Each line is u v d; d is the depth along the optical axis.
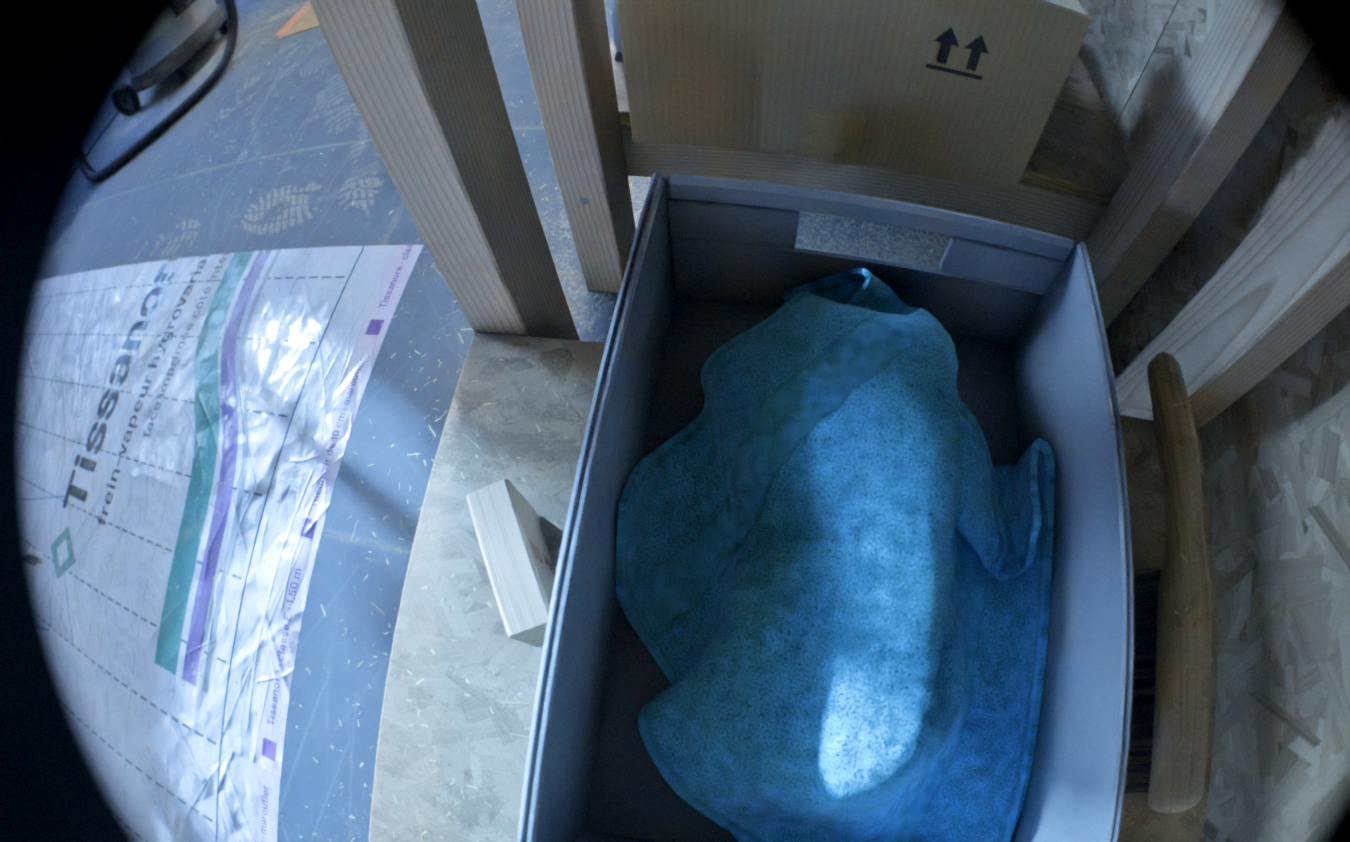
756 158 0.568
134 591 0.530
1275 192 0.342
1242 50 0.272
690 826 0.311
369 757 0.492
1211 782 0.351
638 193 0.745
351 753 0.491
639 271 0.309
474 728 0.333
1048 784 0.273
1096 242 0.553
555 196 0.744
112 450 0.602
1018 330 0.413
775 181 0.594
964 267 0.364
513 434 0.404
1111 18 0.574
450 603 0.361
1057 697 0.290
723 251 0.386
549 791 0.230
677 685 0.299
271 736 0.488
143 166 0.867
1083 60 0.676
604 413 0.279
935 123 0.444
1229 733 0.350
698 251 0.389
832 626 0.290
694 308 0.435
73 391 0.640
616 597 0.350
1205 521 0.385
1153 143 0.426
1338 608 0.263
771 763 0.268
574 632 0.260
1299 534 0.320
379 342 0.662
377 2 0.183
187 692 0.492
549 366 0.423
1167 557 0.318
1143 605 0.358
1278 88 0.272
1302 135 0.292
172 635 0.515
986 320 0.409
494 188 0.334
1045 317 0.371
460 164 0.287
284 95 0.896
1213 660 0.345
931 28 0.362
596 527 0.284
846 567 0.300
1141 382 0.452
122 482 0.585
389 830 0.302
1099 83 0.640
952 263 0.363
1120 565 0.255
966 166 0.480
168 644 0.510
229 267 0.718
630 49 0.415
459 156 0.283
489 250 0.347
